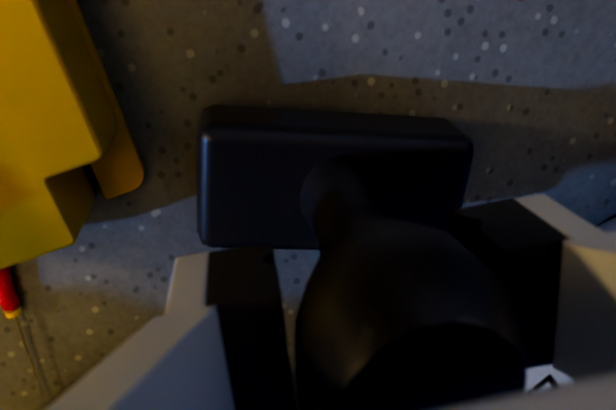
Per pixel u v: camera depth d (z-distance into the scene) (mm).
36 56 84
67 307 126
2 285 117
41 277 121
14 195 93
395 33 111
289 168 98
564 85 122
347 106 116
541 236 68
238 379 67
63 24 91
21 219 95
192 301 64
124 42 104
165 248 123
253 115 100
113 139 108
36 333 127
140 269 124
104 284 125
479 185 129
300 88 113
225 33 106
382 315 53
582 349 69
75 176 107
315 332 57
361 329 53
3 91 86
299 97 113
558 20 115
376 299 54
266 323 65
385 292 54
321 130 98
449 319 52
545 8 114
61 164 92
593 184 134
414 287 54
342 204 85
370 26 110
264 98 112
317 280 63
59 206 96
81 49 96
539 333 71
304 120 101
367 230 63
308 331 58
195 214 121
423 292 54
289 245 105
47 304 124
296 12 106
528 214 75
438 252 56
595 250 63
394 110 118
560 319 70
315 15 107
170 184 117
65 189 100
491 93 120
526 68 118
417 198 104
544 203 77
